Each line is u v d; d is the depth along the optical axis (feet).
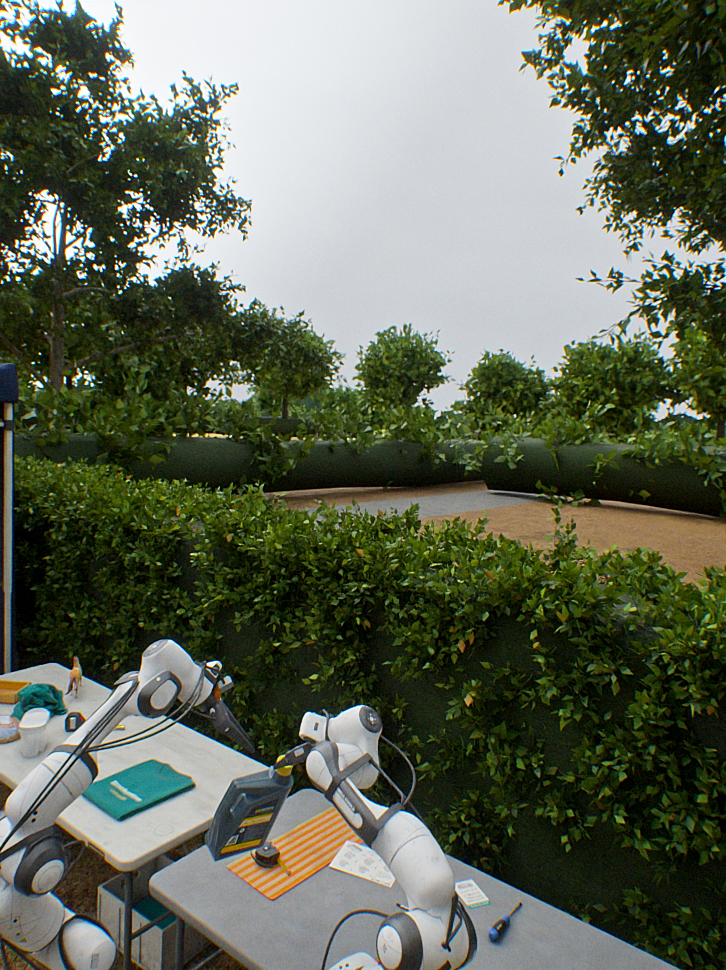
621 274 32.722
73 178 49.466
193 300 61.772
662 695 6.809
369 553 8.921
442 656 8.316
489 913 6.625
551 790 7.713
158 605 11.562
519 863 7.995
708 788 6.570
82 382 43.746
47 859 4.569
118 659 12.103
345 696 9.021
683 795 6.618
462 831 8.406
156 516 12.101
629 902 6.996
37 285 52.257
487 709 8.164
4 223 50.619
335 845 7.537
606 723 7.299
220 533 10.556
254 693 10.644
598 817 7.396
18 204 47.773
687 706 6.797
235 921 6.344
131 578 12.131
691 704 6.216
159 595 11.615
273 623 10.320
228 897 6.655
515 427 75.712
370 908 6.607
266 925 6.314
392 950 4.137
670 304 30.758
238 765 9.176
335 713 9.535
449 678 8.373
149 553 11.659
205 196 60.359
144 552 11.753
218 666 5.807
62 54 50.778
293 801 8.383
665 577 8.243
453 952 4.278
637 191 45.490
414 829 4.648
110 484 14.902
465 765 8.251
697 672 6.364
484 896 6.858
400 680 8.926
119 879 9.430
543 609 7.390
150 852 7.296
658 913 7.051
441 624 8.240
